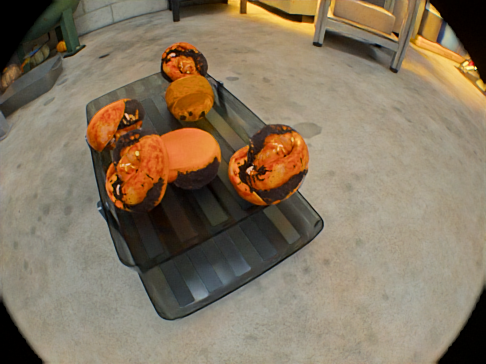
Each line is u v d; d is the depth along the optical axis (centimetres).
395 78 72.8
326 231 36.2
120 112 30.8
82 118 53.0
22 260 29.5
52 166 43.2
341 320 27.8
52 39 103.6
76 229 34.8
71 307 26.7
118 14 116.1
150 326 27.0
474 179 44.1
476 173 45.6
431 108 63.1
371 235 35.6
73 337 23.8
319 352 25.2
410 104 61.9
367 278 31.3
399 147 48.5
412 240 34.6
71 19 75.0
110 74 67.3
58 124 52.4
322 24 72.4
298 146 27.0
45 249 31.8
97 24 114.7
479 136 58.8
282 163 26.2
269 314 28.9
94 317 26.5
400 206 38.8
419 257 32.5
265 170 26.6
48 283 28.2
